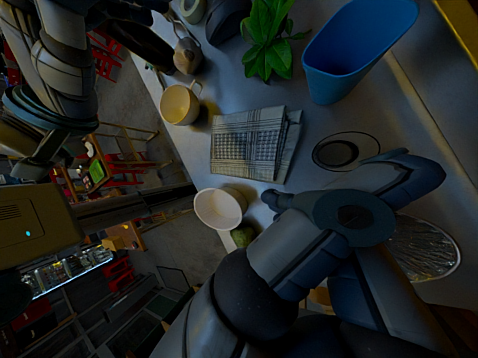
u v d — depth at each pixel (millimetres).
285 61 180
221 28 234
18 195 336
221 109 290
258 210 296
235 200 255
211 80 288
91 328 2149
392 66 164
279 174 243
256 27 178
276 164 240
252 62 219
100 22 117
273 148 231
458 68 116
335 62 165
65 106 125
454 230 166
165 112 321
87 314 2572
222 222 317
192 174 376
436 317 464
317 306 1126
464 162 149
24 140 144
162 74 355
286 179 253
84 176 1216
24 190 347
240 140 264
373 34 123
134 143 2038
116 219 589
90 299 2753
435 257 126
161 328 1437
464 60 111
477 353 175
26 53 90
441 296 183
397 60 161
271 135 231
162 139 1690
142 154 1990
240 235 273
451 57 117
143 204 709
